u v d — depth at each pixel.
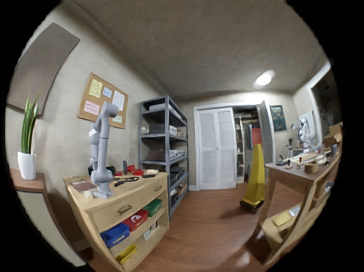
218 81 1.910
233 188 1.849
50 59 0.199
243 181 2.097
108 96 0.909
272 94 1.760
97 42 0.636
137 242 0.491
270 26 0.350
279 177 0.396
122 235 0.342
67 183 0.321
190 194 1.921
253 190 0.987
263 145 1.753
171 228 0.856
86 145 0.659
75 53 0.438
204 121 2.418
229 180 1.940
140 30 0.798
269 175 0.545
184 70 1.645
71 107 0.527
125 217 0.389
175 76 1.820
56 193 0.262
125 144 1.144
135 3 0.401
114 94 0.994
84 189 0.333
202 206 1.367
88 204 0.239
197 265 0.243
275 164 0.533
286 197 0.637
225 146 2.128
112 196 0.380
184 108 2.598
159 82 1.999
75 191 0.287
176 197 1.414
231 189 1.824
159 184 0.818
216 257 0.294
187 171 2.162
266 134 1.636
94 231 0.182
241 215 0.846
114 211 0.339
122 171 0.945
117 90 1.039
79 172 0.538
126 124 1.193
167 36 0.940
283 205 0.530
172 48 1.152
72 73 0.480
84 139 0.647
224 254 0.302
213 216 1.023
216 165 2.123
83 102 0.634
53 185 0.266
